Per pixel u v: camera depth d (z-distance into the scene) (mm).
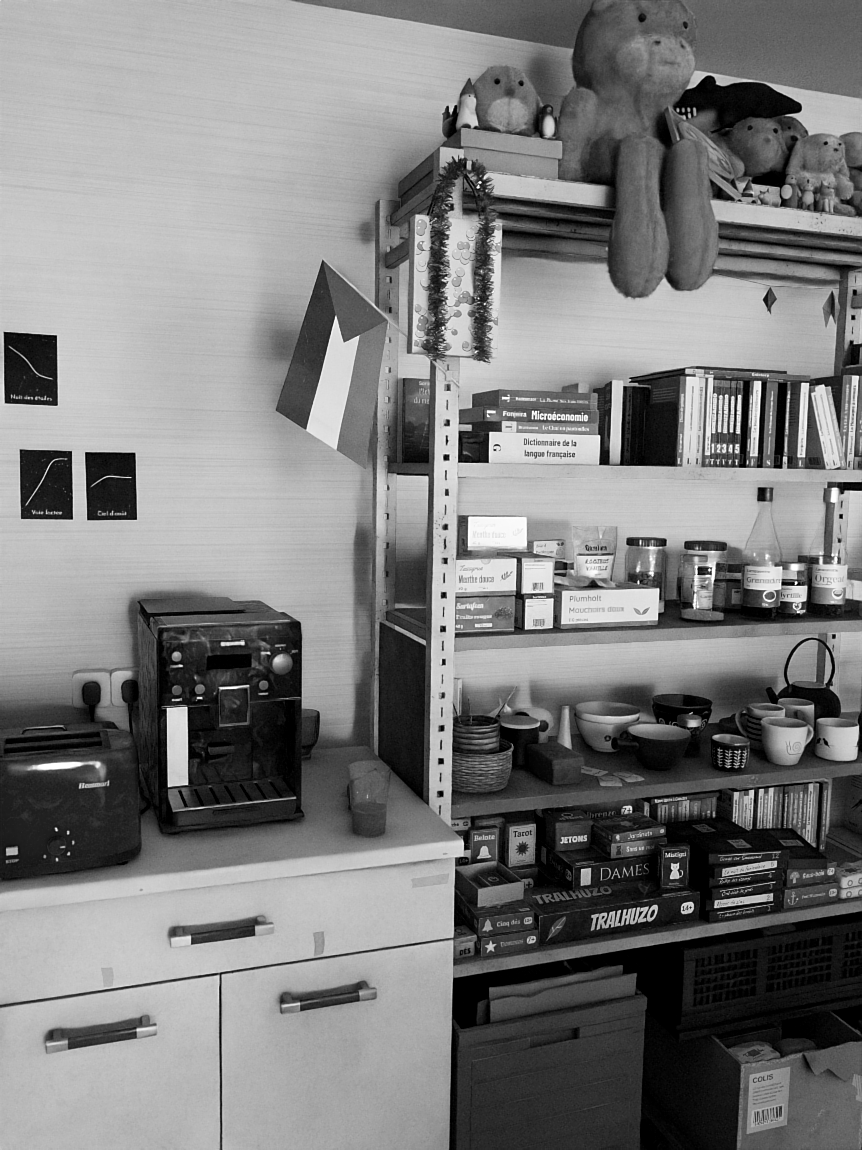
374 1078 1695
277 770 1836
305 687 2365
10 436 2094
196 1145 1603
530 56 2382
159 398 2185
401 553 2408
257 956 1603
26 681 2157
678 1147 2199
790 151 2132
